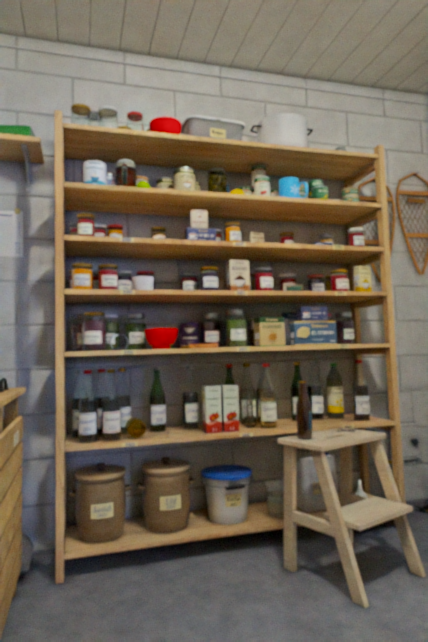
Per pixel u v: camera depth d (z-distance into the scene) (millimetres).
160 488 2011
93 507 1927
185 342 2242
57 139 1954
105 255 2249
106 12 2135
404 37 2371
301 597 1654
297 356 2525
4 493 1368
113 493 1960
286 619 1521
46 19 2169
